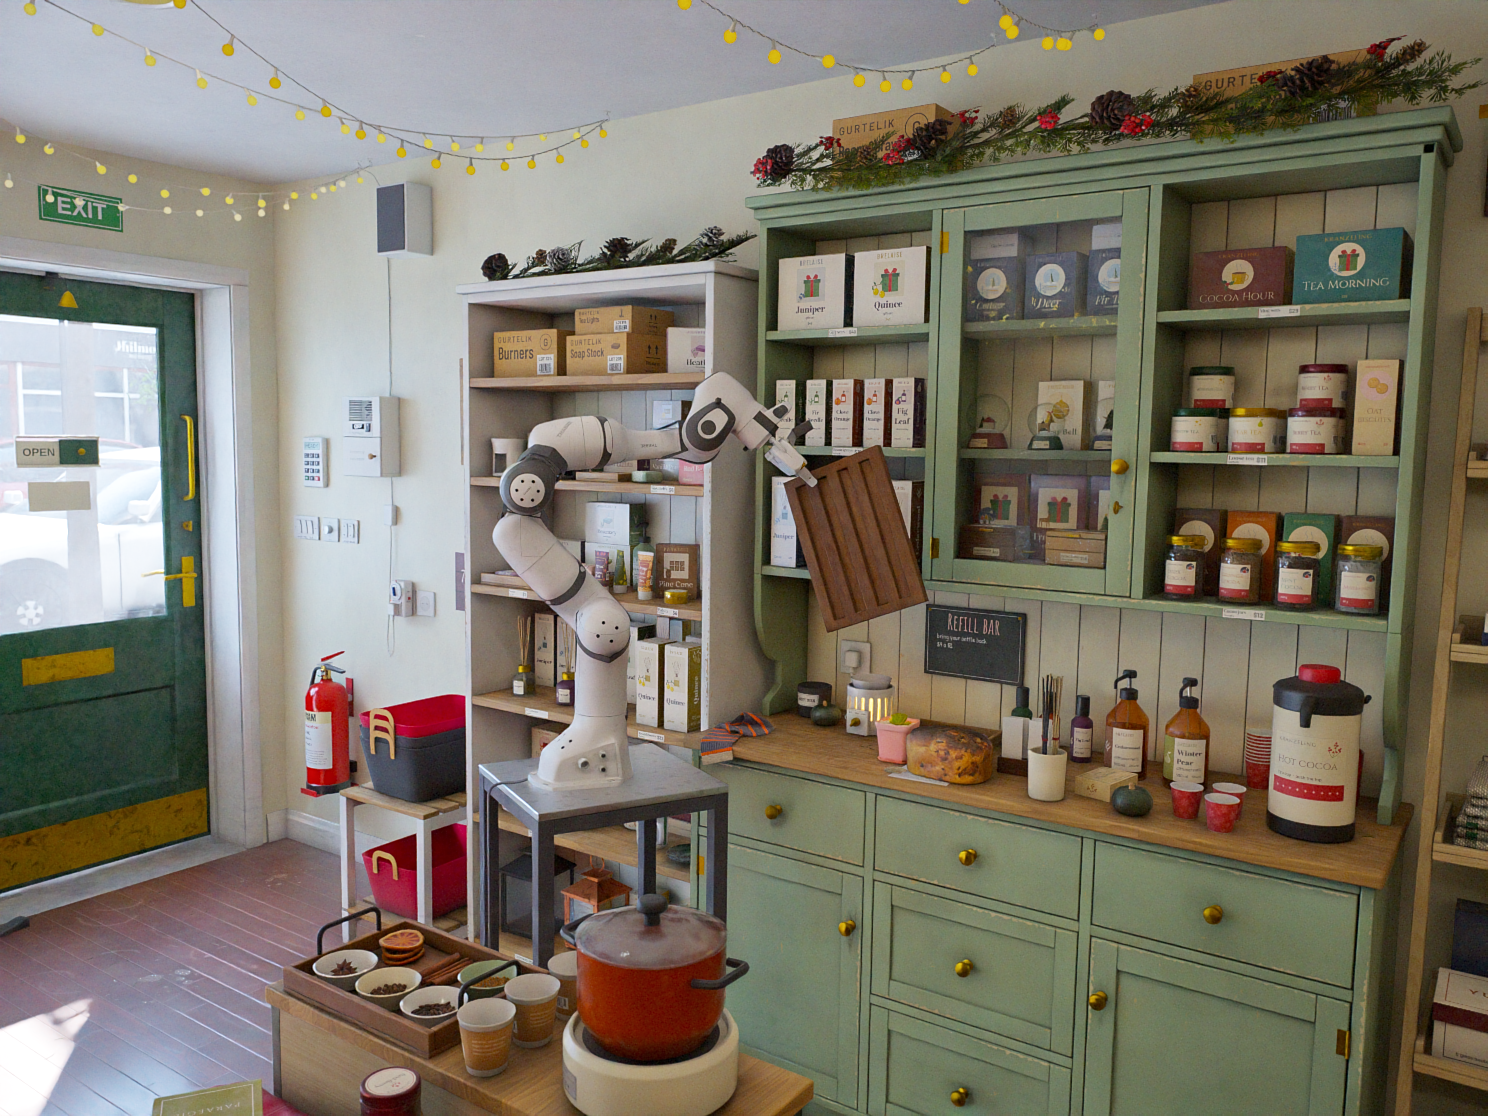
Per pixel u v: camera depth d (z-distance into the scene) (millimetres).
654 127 3220
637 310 2987
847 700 2751
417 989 1391
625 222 3304
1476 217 2143
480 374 3242
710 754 2618
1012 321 2441
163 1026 3032
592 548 3325
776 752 2556
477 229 3650
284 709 4436
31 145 3579
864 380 2728
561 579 2403
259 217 4213
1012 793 2281
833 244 2892
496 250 3608
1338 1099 1947
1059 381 2525
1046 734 2235
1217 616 2222
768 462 2817
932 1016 2379
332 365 4118
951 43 2630
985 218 2431
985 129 2400
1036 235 2594
